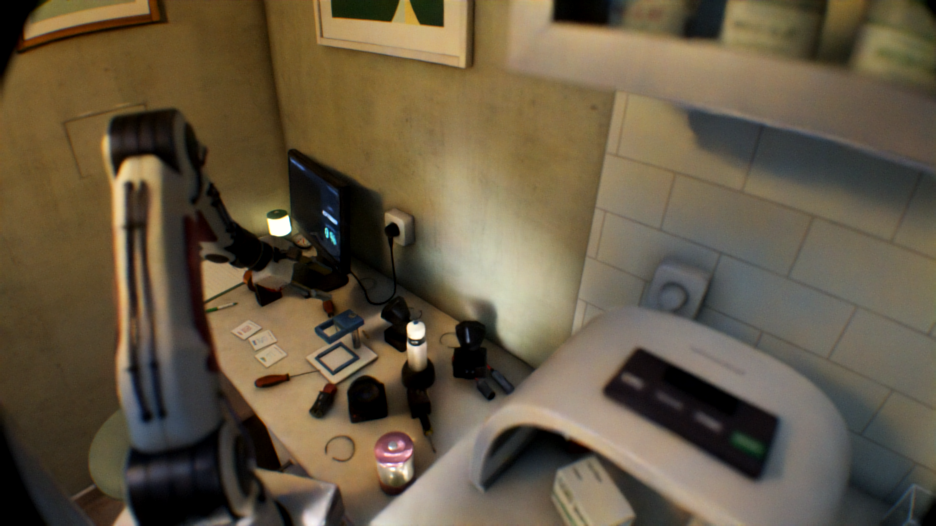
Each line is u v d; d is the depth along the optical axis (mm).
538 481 662
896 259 511
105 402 1323
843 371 604
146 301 443
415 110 1019
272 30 1306
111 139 469
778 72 288
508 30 781
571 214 842
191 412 443
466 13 800
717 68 313
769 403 466
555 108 779
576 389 489
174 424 429
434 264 1196
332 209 1165
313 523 600
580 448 678
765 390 481
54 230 1064
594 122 741
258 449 1653
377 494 793
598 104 724
